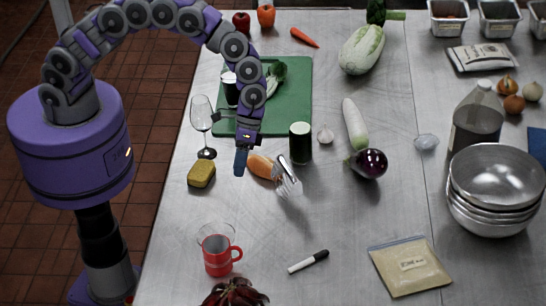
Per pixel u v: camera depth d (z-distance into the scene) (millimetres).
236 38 1815
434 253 2028
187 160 2405
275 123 2521
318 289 1966
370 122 2526
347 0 4582
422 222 2145
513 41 2895
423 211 2180
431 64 2792
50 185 2118
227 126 2519
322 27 3039
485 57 2723
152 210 3539
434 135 2457
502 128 2472
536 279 1965
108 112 2114
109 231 2434
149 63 4568
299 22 3079
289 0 4612
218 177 2334
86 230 2398
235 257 2066
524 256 2029
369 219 2163
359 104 2610
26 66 4593
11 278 3238
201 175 2291
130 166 2246
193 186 2294
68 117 2050
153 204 3572
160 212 2219
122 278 2560
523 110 2545
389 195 2239
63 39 1890
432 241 2085
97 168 2112
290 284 1983
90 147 2057
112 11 1810
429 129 2484
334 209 2201
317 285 1976
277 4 4578
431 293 1941
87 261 2493
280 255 2065
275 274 2012
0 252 3362
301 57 2842
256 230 2145
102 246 2436
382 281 1979
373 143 2437
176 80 4409
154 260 2069
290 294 1956
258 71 1838
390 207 2199
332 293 1953
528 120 2501
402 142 2435
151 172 3758
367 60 2675
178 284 1997
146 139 3973
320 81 2732
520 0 5001
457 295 1933
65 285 3194
